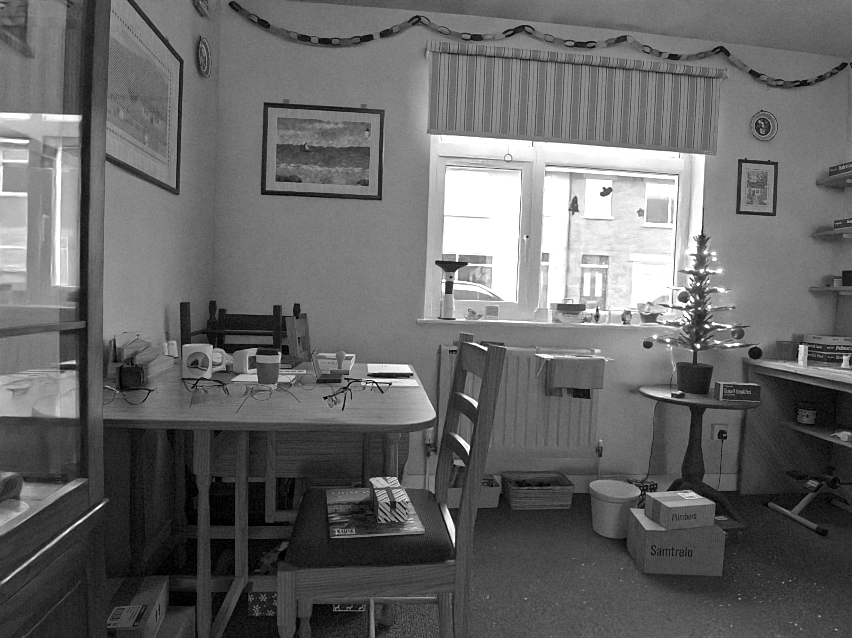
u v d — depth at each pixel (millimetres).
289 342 2034
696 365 2490
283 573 1095
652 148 2684
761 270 2852
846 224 2618
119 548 1663
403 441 2035
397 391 1457
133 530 1521
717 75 2664
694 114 2700
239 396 1308
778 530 2381
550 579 1920
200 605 1165
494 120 2609
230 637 1522
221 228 2573
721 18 2530
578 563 2044
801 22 2512
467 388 2618
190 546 2057
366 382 1438
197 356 1500
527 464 2783
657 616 1700
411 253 2667
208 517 1166
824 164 2857
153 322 1894
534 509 2555
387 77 2609
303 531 1193
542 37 2628
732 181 2810
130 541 1526
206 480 1153
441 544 1172
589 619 1678
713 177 2798
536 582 1897
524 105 2615
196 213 2309
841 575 1973
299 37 2513
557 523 2411
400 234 2657
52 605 721
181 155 2103
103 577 854
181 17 2026
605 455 2822
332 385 1510
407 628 1605
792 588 1879
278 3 2541
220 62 2530
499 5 2526
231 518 2061
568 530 2340
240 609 1662
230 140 2554
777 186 2836
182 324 2037
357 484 2456
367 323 2665
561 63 2619
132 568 1526
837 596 1825
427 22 2613
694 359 2490
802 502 2500
